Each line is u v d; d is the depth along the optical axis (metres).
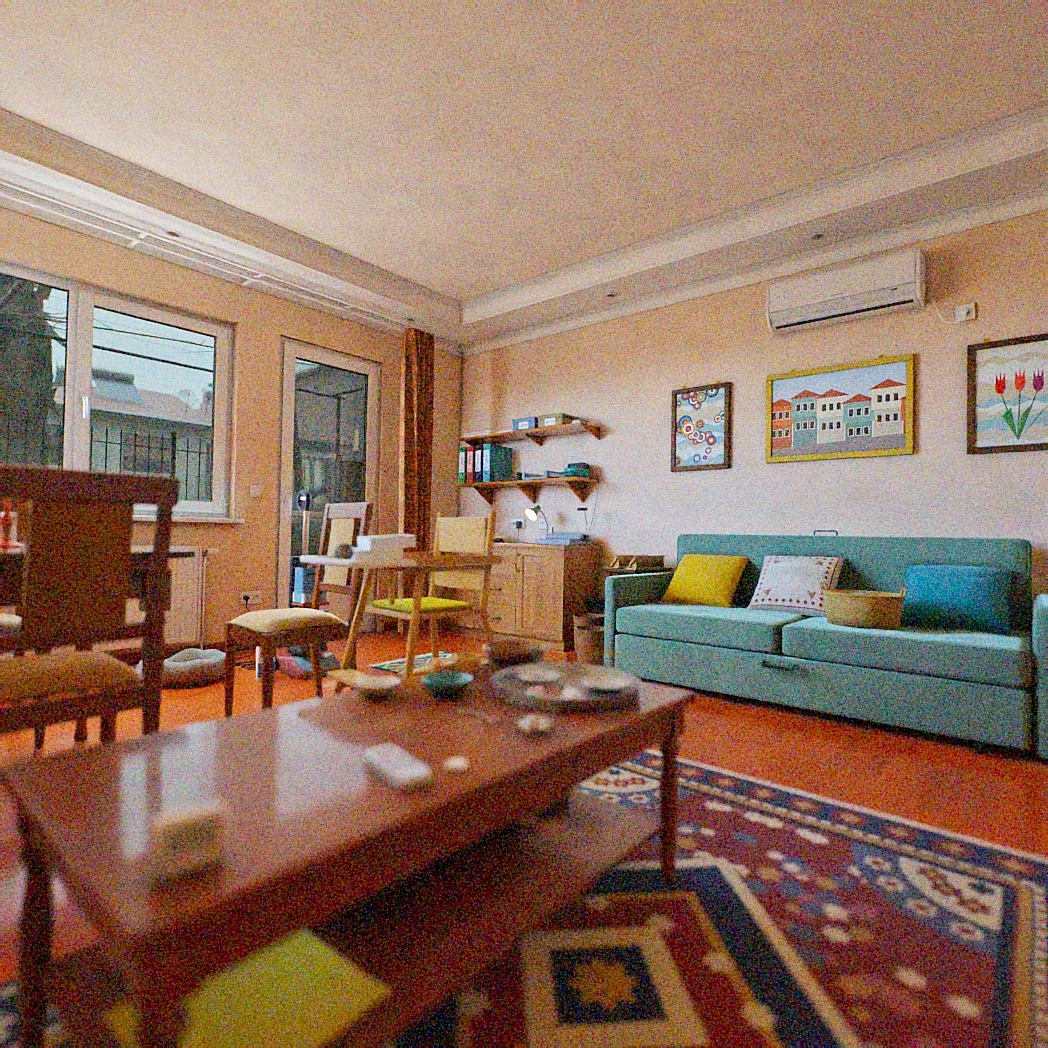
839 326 3.614
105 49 2.423
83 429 3.503
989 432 3.124
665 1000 1.070
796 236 3.510
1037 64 2.409
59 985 0.895
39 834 0.762
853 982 1.123
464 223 3.726
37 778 0.888
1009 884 1.456
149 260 3.711
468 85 2.580
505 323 5.047
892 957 1.192
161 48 2.412
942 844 1.637
